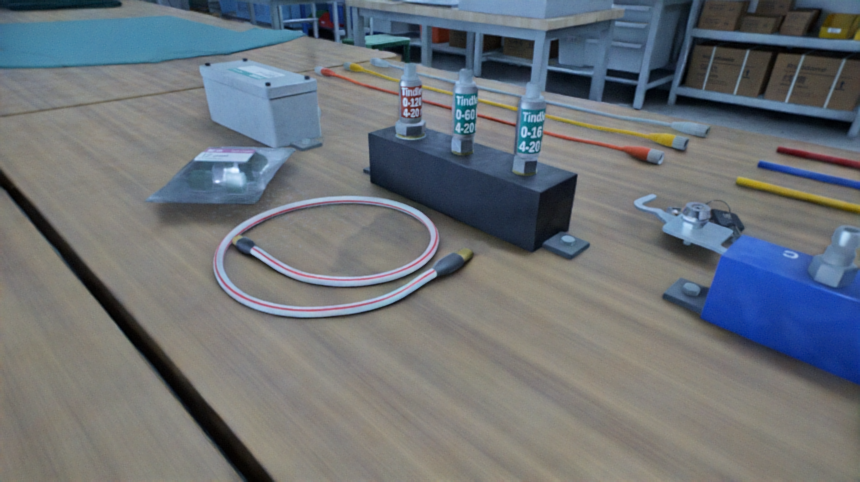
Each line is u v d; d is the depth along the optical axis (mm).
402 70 1066
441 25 2673
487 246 440
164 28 1476
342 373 307
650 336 340
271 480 252
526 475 250
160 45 1239
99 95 851
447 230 465
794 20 3481
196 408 316
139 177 561
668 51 4114
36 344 329
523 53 4848
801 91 3567
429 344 330
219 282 382
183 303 366
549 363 317
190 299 370
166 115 763
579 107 811
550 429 273
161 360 340
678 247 442
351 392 294
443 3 2670
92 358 318
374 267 409
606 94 4423
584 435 271
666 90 4547
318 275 385
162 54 1135
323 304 366
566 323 351
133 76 975
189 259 417
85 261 415
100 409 284
